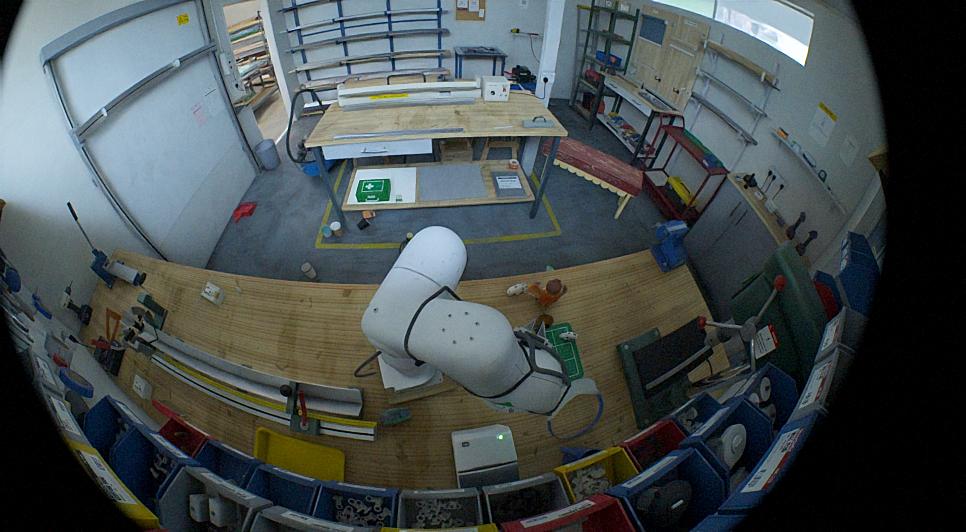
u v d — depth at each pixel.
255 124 2.611
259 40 5.037
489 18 3.271
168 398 0.312
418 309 0.214
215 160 1.909
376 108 1.773
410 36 3.421
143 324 0.425
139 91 0.858
